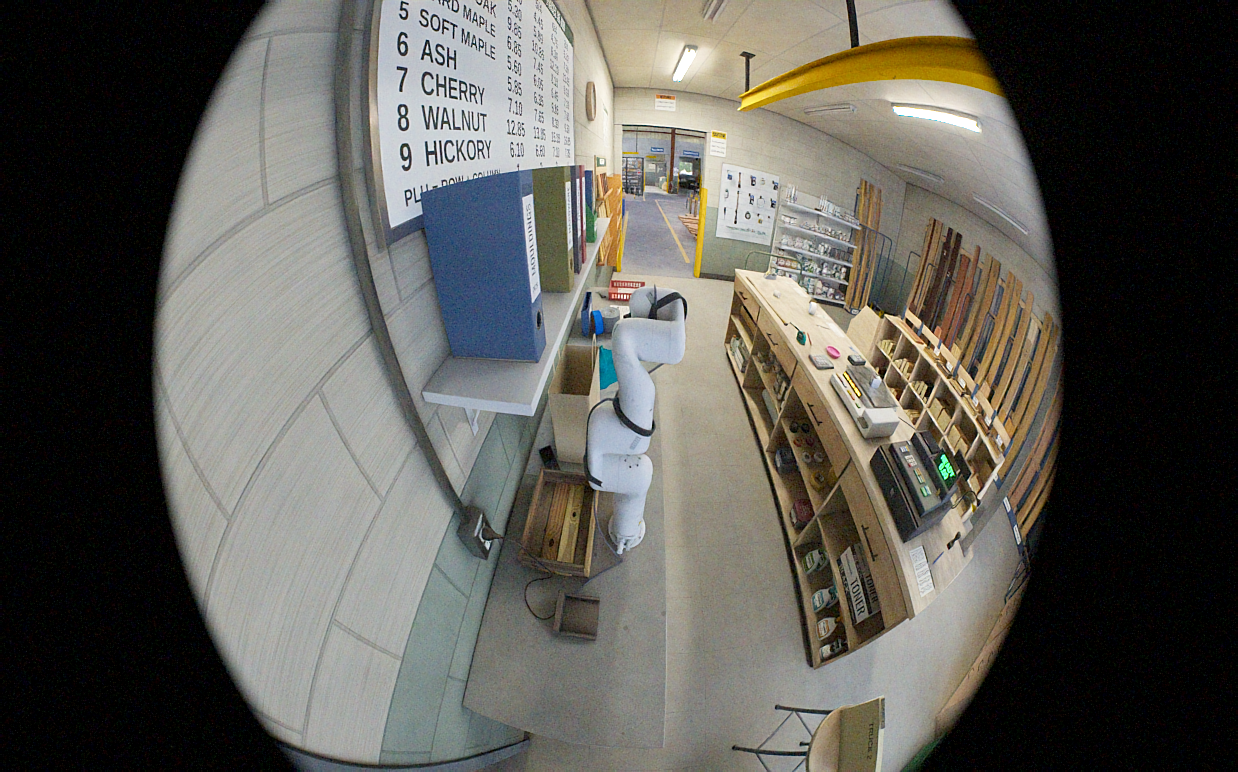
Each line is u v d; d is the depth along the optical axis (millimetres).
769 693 869
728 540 1651
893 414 978
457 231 405
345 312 270
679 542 1677
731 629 1214
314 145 154
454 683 421
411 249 399
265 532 109
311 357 214
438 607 441
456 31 322
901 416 1101
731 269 5129
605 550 813
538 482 919
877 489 809
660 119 3957
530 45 659
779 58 1630
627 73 3043
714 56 2080
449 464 550
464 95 425
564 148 1260
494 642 574
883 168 3304
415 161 344
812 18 811
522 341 499
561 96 1092
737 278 2782
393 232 327
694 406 2645
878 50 413
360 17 120
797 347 1662
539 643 591
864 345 2892
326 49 99
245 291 102
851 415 1161
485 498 716
